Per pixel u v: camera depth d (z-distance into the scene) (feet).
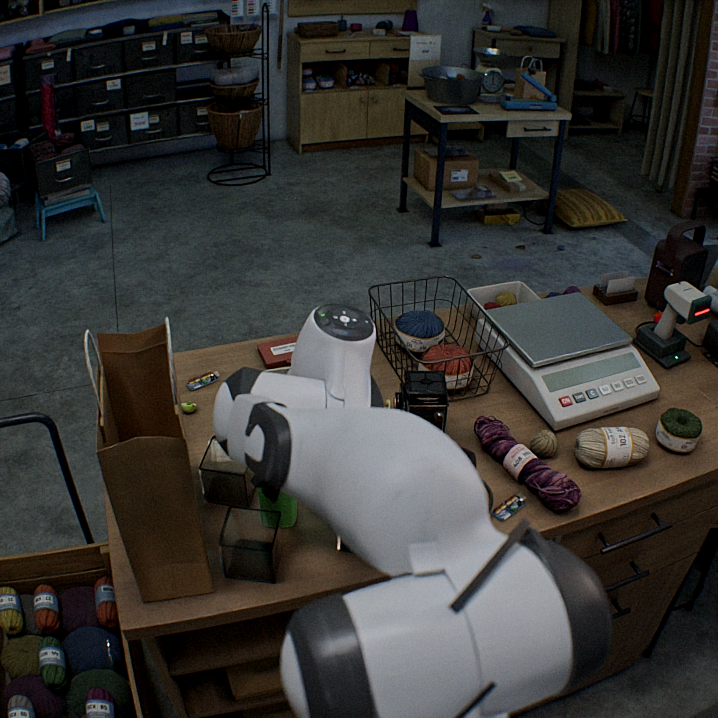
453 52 17.612
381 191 14.856
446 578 1.415
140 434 3.656
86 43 13.302
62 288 11.382
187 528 3.014
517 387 4.599
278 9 15.553
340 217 13.733
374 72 17.021
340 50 15.389
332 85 16.041
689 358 4.965
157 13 14.605
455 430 4.319
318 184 15.087
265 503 3.541
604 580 4.439
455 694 1.262
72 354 9.857
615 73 19.431
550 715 5.634
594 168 16.840
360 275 11.895
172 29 13.875
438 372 4.072
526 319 4.813
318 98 15.899
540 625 1.326
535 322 4.787
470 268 12.226
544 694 1.349
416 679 1.255
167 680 3.612
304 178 15.358
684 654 6.065
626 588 4.655
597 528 4.003
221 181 15.156
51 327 10.414
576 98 19.535
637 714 5.553
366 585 3.415
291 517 3.612
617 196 15.410
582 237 13.483
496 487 3.933
